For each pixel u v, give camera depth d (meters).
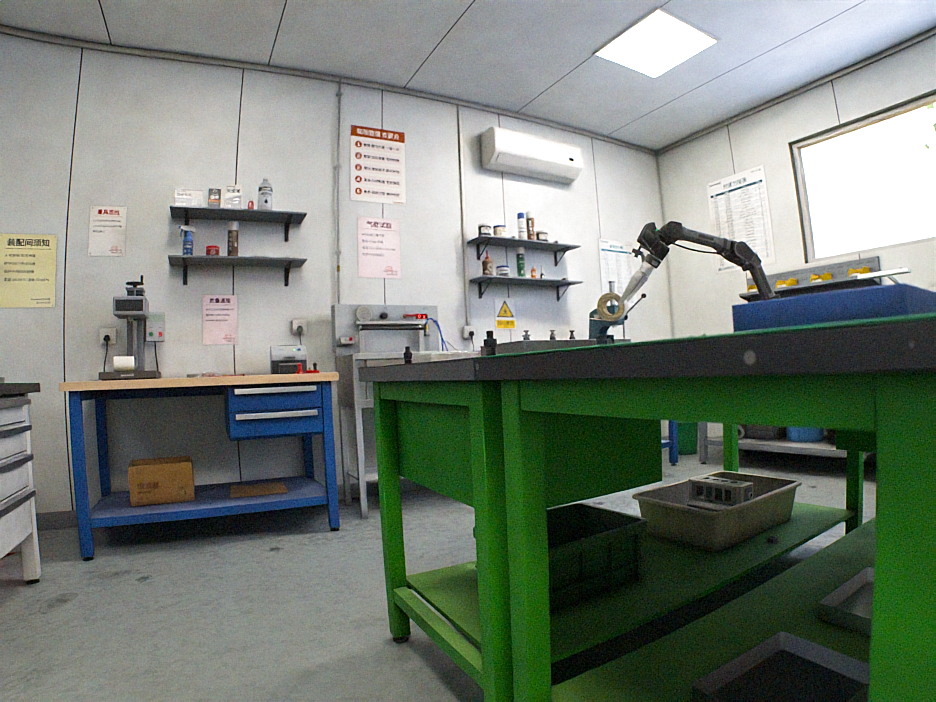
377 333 3.288
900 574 0.342
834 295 0.482
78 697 1.062
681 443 4.242
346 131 3.387
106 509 2.179
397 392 1.314
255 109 3.084
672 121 4.224
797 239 3.692
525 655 0.818
